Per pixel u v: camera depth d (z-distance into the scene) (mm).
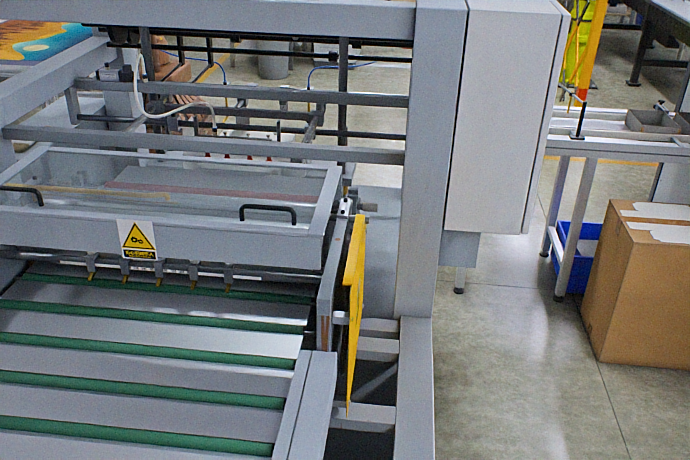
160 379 1119
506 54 1263
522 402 2447
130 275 1399
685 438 2309
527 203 1422
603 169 4401
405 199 1448
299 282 1303
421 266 1534
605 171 4372
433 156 1388
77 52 1972
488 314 2928
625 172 4366
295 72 6290
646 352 2602
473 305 2986
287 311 1299
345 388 1762
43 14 1346
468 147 1369
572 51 6006
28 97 1688
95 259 1338
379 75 6270
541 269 3271
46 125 2070
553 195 3207
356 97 1842
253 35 1991
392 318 1627
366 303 1784
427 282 1555
